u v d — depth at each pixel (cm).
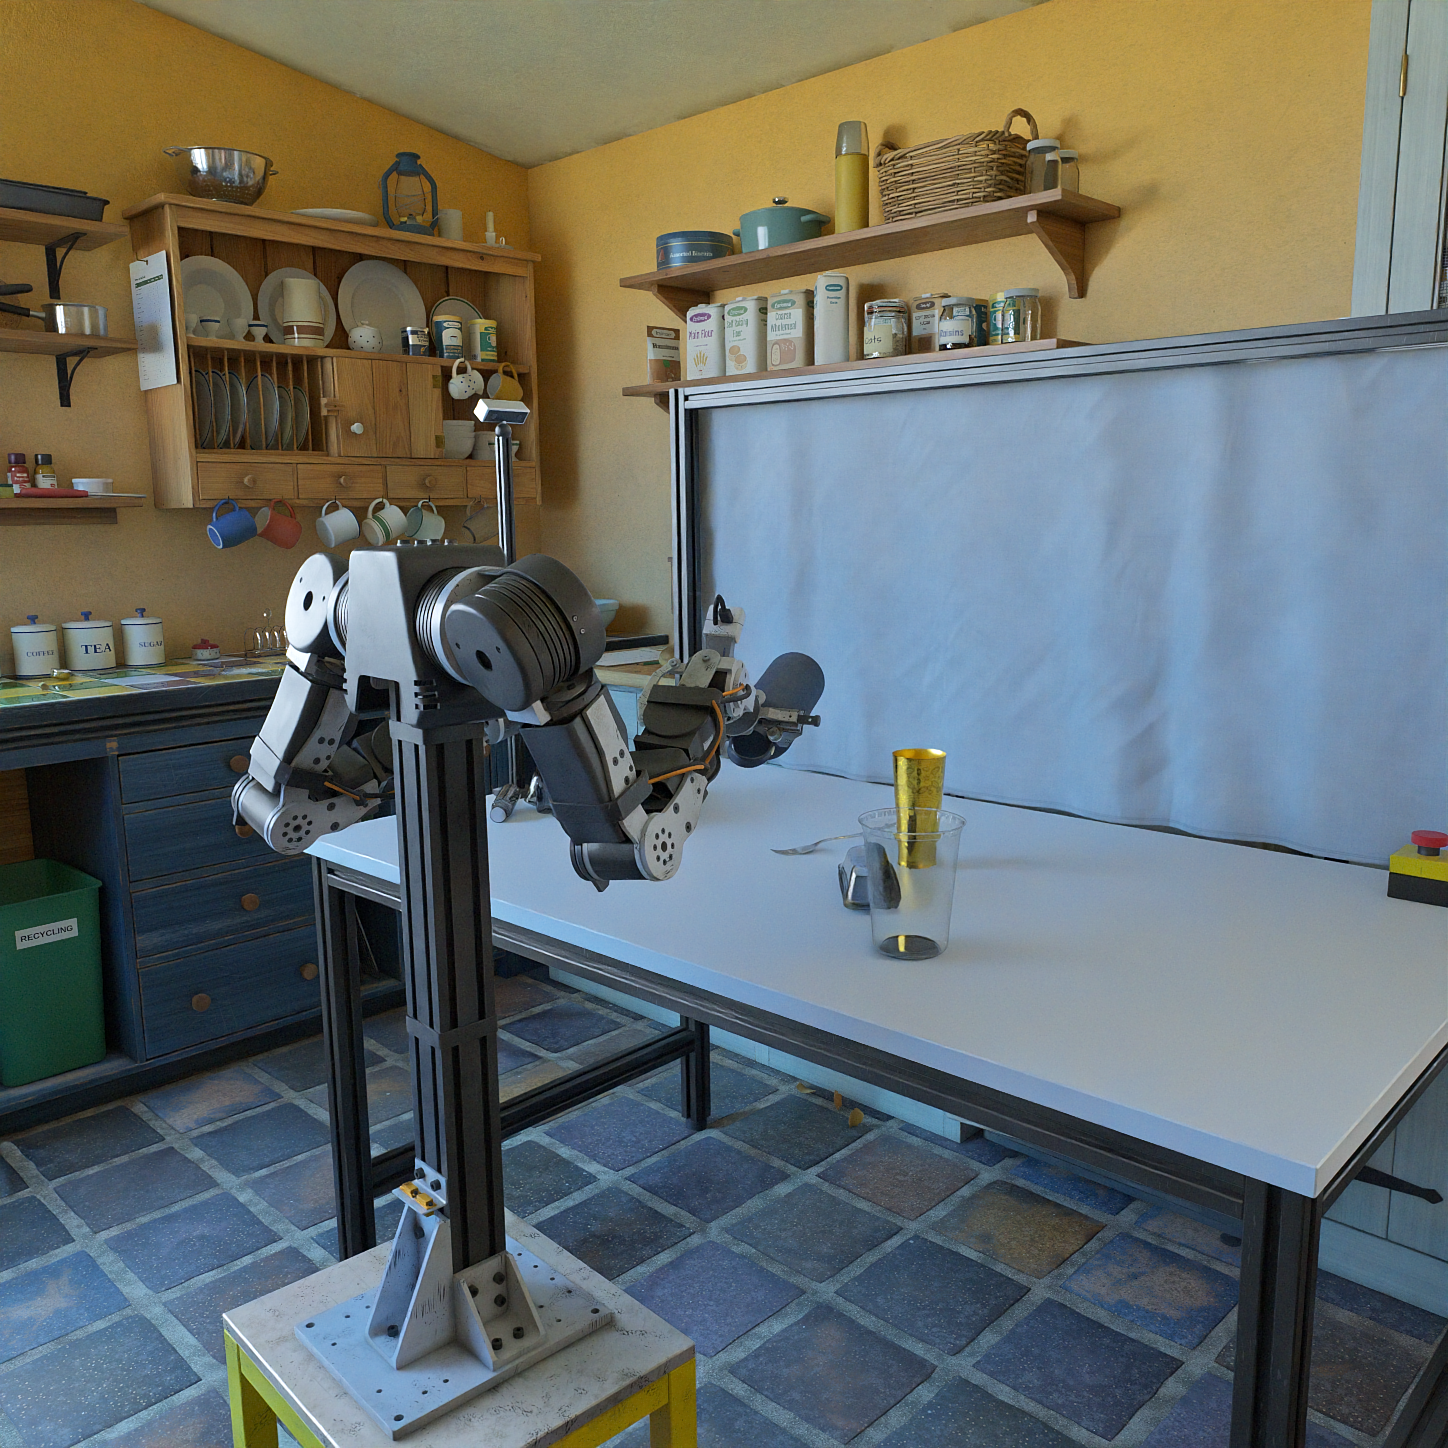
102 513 310.7
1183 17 246.3
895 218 273.5
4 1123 260.9
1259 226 241.3
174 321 299.1
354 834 192.1
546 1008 325.4
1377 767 167.5
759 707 133.4
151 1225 227.9
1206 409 176.4
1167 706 188.0
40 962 264.4
